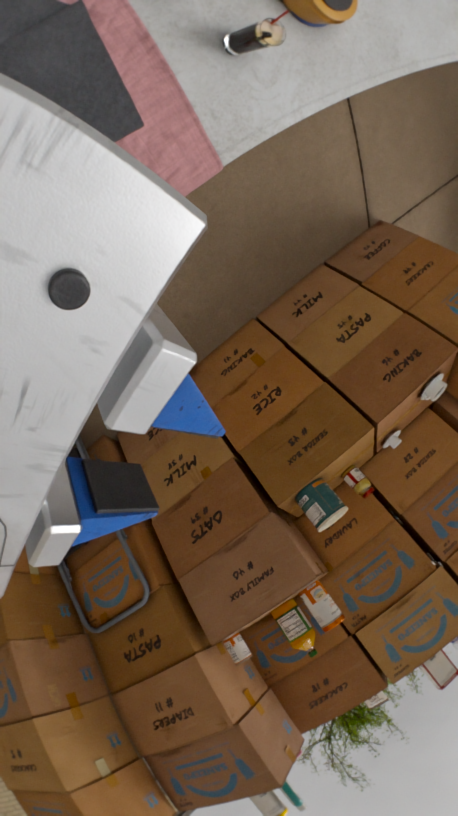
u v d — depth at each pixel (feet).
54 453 0.194
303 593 3.418
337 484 4.848
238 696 3.117
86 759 2.181
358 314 4.679
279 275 5.215
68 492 0.303
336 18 0.852
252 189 3.894
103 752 2.421
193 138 1.255
